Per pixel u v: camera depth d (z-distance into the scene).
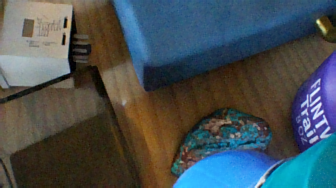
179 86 0.299
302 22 0.284
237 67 0.314
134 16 0.249
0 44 0.242
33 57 0.242
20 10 0.255
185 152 0.252
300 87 0.301
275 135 0.291
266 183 0.067
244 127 0.260
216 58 0.271
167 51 0.240
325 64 0.262
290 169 0.058
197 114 0.290
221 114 0.264
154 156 0.271
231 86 0.305
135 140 0.274
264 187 0.066
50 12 0.259
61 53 0.246
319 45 0.336
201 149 0.251
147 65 0.239
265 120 0.296
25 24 0.251
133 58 0.270
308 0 0.275
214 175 0.101
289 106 0.304
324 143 0.051
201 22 0.253
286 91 0.310
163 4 0.256
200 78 0.305
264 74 0.315
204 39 0.248
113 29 0.315
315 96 0.258
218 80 0.306
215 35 0.251
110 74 0.295
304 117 0.271
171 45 0.242
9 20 0.250
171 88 0.297
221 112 0.266
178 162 0.250
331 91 0.242
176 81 0.276
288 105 0.305
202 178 0.103
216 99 0.298
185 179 0.110
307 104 0.269
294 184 0.052
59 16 0.258
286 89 0.311
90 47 0.274
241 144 0.257
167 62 0.242
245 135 0.257
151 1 0.255
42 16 0.256
